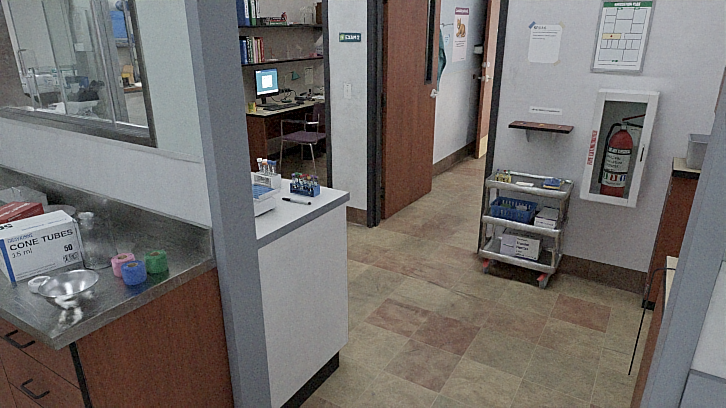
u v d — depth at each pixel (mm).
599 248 3107
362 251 3615
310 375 2173
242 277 1632
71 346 1215
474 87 6019
